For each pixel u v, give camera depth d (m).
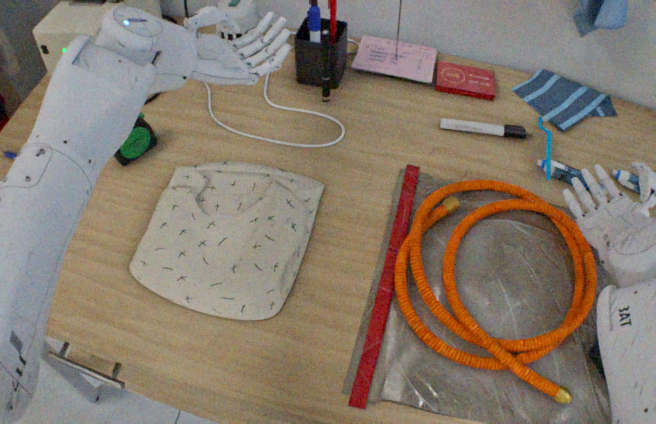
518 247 0.716
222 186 0.789
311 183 0.790
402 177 0.795
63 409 1.321
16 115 0.919
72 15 0.872
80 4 0.888
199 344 0.649
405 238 0.732
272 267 0.684
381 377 0.618
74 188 0.423
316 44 0.843
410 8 0.940
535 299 0.668
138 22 0.540
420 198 0.767
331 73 0.883
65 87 0.451
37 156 0.411
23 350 0.343
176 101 0.910
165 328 0.662
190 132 0.864
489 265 0.701
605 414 0.564
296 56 0.875
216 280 0.683
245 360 0.636
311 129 0.858
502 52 0.950
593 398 0.579
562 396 0.565
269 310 0.667
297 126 0.863
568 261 0.699
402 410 0.593
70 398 1.342
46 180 0.402
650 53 0.818
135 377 1.182
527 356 0.605
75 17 0.866
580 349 0.621
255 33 0.719
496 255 0.711
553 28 0.867
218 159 0.826
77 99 0.452
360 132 0.851
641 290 0.402
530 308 0.661
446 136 0.843
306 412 0.596
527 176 0.791
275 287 0.674
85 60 0.478
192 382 0.620
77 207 0.428
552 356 0.619
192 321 0.668
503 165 0.805
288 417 0.611
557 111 0.875
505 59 0.960
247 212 0.747
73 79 0.456
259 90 0.918
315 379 0.620
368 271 0.704
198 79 0.640
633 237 0.453
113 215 0.770
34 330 0.360
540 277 0.687
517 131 0.826
